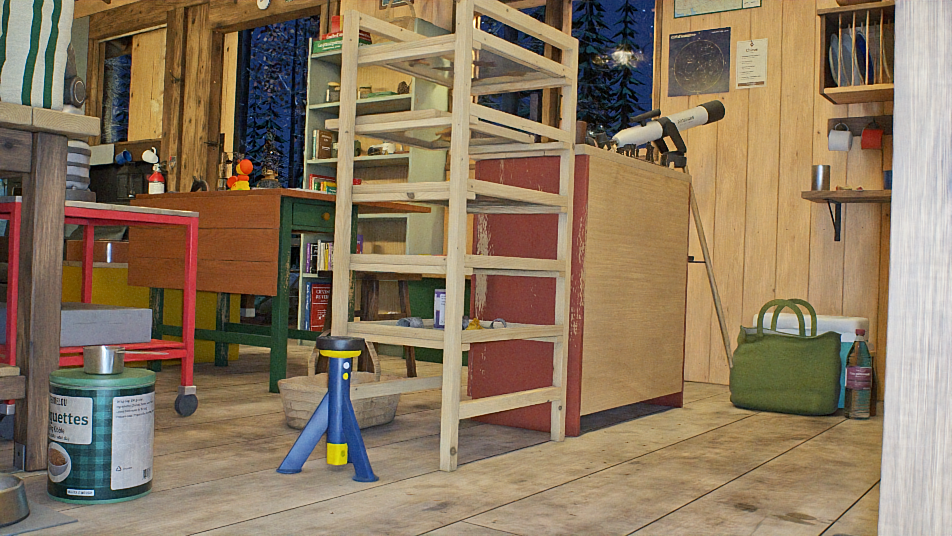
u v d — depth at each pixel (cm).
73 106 252.7
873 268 355.1
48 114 180.5
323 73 516.5
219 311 390.5
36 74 183.0
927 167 59.1
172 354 256.4
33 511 155.5
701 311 397.9
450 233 204.8
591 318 258.3
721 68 394.6
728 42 392.9
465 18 203.9
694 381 399.3
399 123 218.8
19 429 187.0
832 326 330.0
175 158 625.3
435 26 473.9
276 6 567.1
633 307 281.5
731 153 391.5
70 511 158.2
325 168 520.2
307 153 508.0
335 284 226.2
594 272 259.0
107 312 246.7
